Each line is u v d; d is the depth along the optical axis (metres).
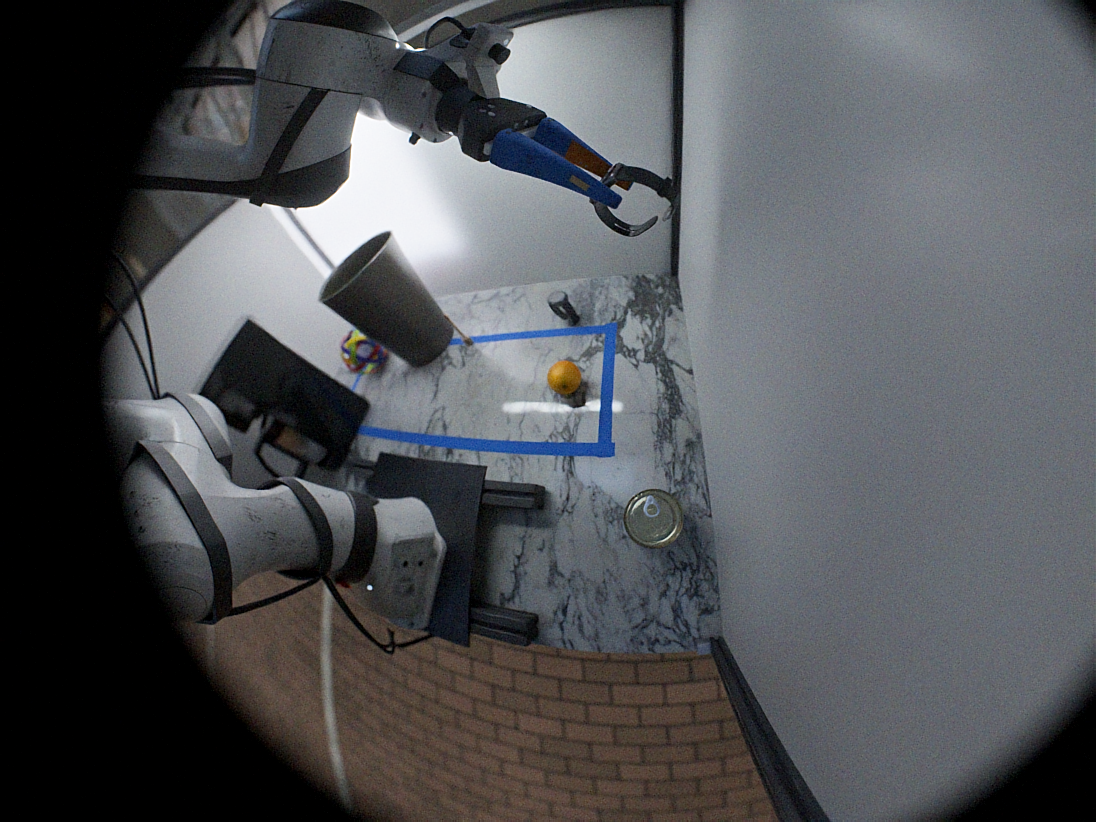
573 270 0.668
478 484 0.339
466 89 0.134
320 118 0.065
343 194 0.347
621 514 0.360
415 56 0.093
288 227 0.310
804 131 0.085
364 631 0.104
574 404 0.473
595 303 0.632
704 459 0.408
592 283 0.680
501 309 0.638
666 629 0.258
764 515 0.162
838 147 0.069
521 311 0.628
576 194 0.496
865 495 0.071
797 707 0.066
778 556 0.133
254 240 0.215
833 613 0.071
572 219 0.545
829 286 0.092
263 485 0.090
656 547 0.303
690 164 0.357
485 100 0.148
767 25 0.076
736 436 0.234
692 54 0.228
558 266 0.653
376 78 0.086
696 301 0.421
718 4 0.115
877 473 0.067
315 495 0.140
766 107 0.109
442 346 0.549
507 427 0.445
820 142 0.077
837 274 0.086
